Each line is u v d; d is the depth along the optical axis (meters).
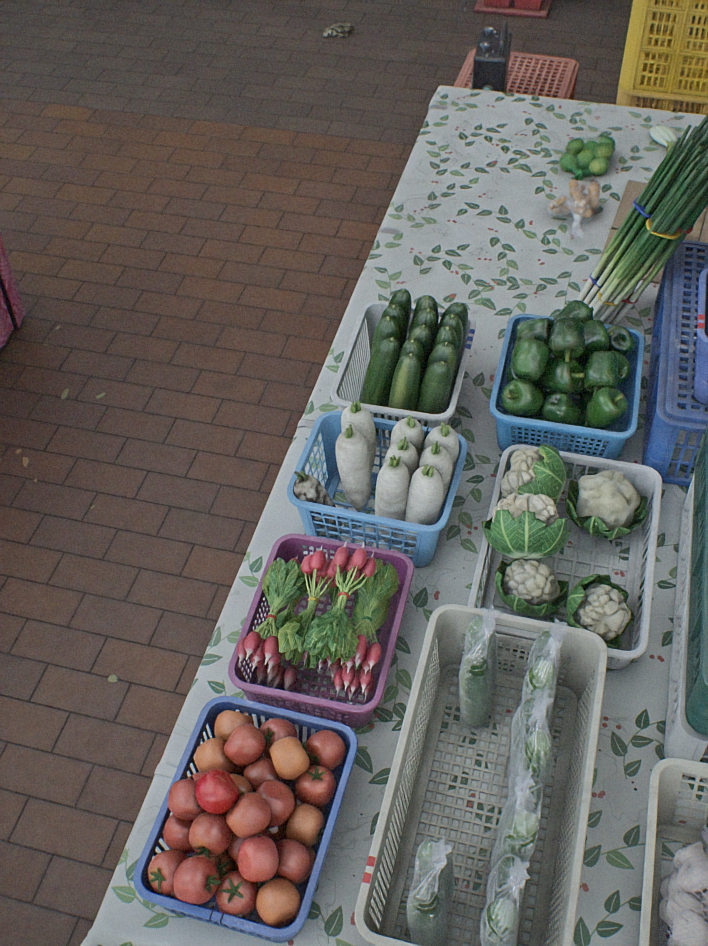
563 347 2.048
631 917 1.537
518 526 1.800
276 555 1.881
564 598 1.866
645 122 3.015
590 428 2.031
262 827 1.479
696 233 2.638
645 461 2.096
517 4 5.444
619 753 1.712
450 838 1.621
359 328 2.209
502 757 1.712
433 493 1.836
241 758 1.583
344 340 2.409
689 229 2.132
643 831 1.623
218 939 1.531
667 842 1.610
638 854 1.599
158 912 1.559
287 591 1.781
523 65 3.732
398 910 1.550
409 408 2.083
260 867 1.444
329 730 1.635
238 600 1.933
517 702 1.776
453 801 1.661
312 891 1.476
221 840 1.481
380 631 1.881
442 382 2.014
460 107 3.093
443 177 2.847
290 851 1.491
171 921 1.549
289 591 1.783
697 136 2.062
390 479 1.841
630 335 2.145
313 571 1.780
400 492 1.856
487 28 3.358
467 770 1.699
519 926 1.533
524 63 3.741
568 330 2.051
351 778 1.695
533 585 1.823
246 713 1.778
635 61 3.395
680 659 1.731
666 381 2.049
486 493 2.091
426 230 2.686
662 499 2.070
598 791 1.669
